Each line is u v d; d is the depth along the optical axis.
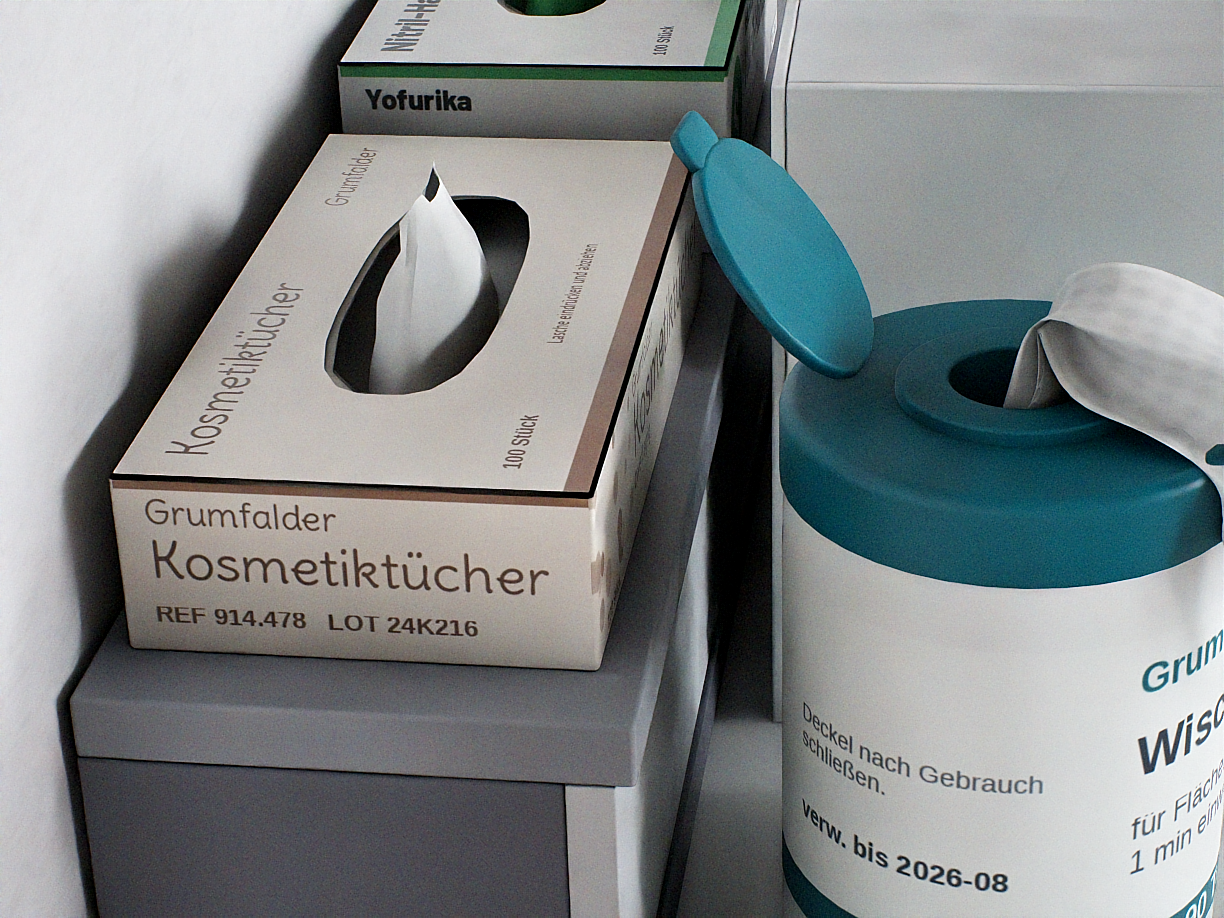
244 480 0.641
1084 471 0.636
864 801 0.680
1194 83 0.743
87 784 0.657
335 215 0.780
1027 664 0.643
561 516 0.630
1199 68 0.753
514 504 0.631
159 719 0.645
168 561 0.651
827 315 0.670
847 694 0.670
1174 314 0.651
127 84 0.683
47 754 0.643
